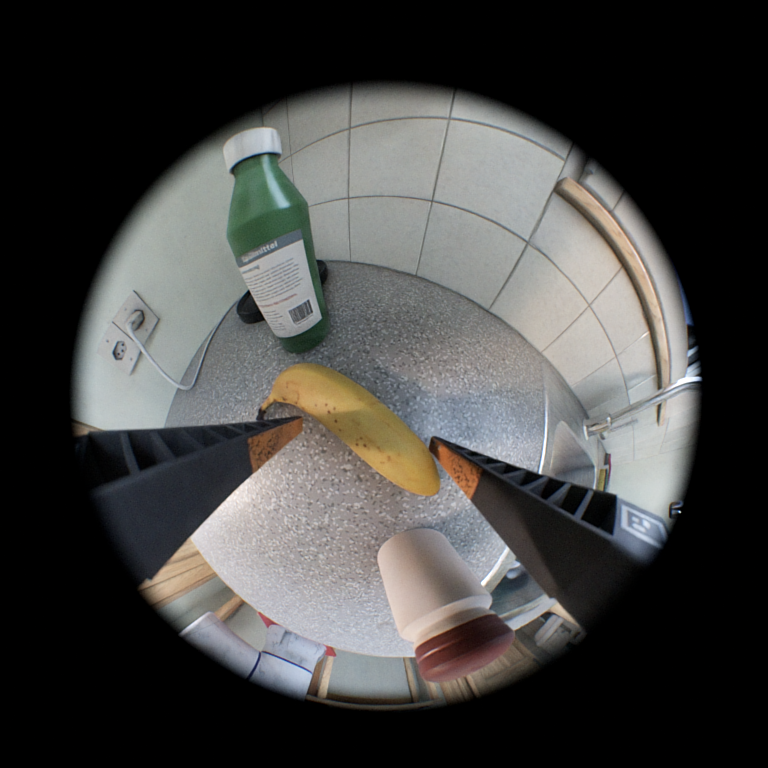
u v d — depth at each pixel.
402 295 0.189
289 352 0.144
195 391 0.113
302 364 0.105
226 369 0.131
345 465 0.111
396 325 0.164
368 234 0.165
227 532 0.057
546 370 0.169
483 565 0.069
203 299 0.106
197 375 0.119
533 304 0.134
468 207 0.067
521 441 0.124
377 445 0.084
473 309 0.196
